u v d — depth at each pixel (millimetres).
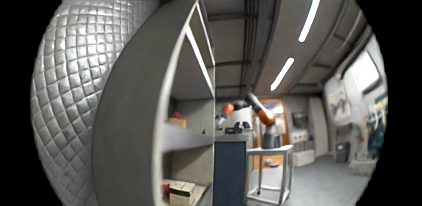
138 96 203
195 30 594
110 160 159
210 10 818
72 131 129
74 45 110
